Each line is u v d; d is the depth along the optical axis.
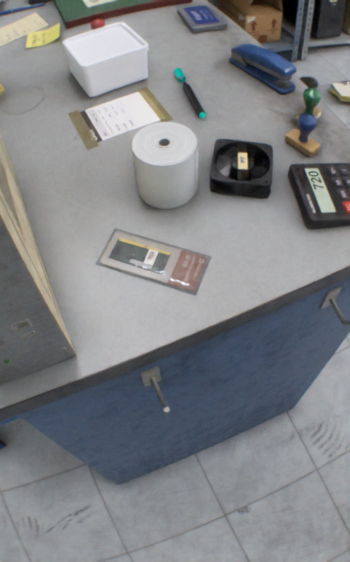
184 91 0.715
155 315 0.522
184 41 0.811
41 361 0.471
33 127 0.689
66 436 0.664
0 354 0.424
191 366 0.625
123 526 1.180
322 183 0.595
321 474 1.245
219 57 0.779
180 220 0.587
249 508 1.204
